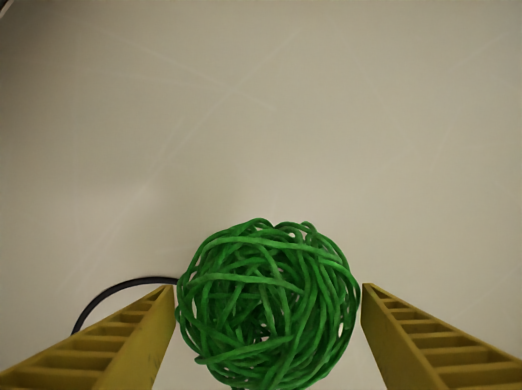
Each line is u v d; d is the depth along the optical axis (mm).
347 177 355
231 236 138
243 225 146
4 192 306
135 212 327
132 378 102
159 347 129
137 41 311
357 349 377
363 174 357
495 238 390
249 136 336
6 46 293
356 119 350
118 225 326
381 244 368
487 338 403
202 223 338
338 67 342
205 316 133
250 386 134
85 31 303
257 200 344
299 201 350
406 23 348
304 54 336
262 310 178
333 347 135
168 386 350
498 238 391
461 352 97
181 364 349
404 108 357
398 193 365
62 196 315
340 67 342
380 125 355
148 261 334
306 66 337
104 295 325
